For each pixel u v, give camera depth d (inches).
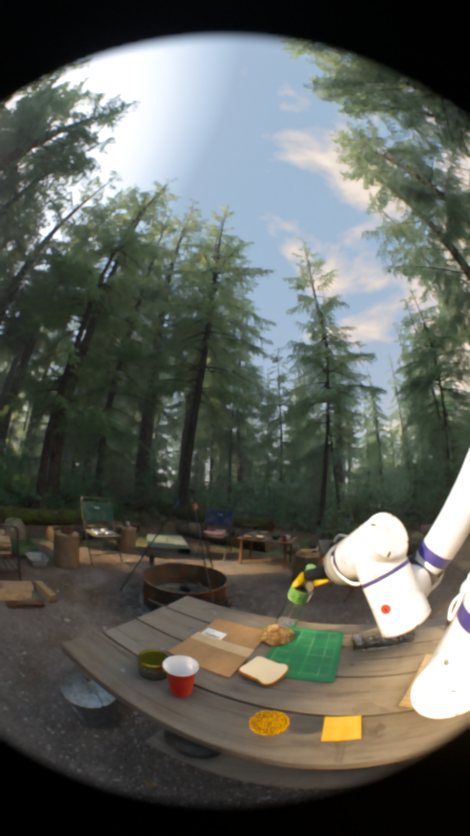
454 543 10.76
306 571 18.25
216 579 92.68
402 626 8.38
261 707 10.25
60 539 88.12
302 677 13.96
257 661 17.30
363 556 12.87
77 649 14.55
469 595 5.85
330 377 495.45
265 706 10.22
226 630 24.92
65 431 279.97
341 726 5.56
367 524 13.74
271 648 20.34
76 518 180.48
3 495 166.52
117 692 10.01
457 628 5.07
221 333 411.21
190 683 11.96
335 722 6.29
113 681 11.42
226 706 10.37
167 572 94.97
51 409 243.84
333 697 9.84
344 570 14.38
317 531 197.25
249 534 154.35
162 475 442.32
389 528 13.04
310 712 8.47
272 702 10.68
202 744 5.56
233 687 13.26
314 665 15.75
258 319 362.50
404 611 8.94
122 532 138.48
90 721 11.33
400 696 6.49
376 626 21.06
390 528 13.05
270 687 13.02
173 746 7.63
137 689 11.20
